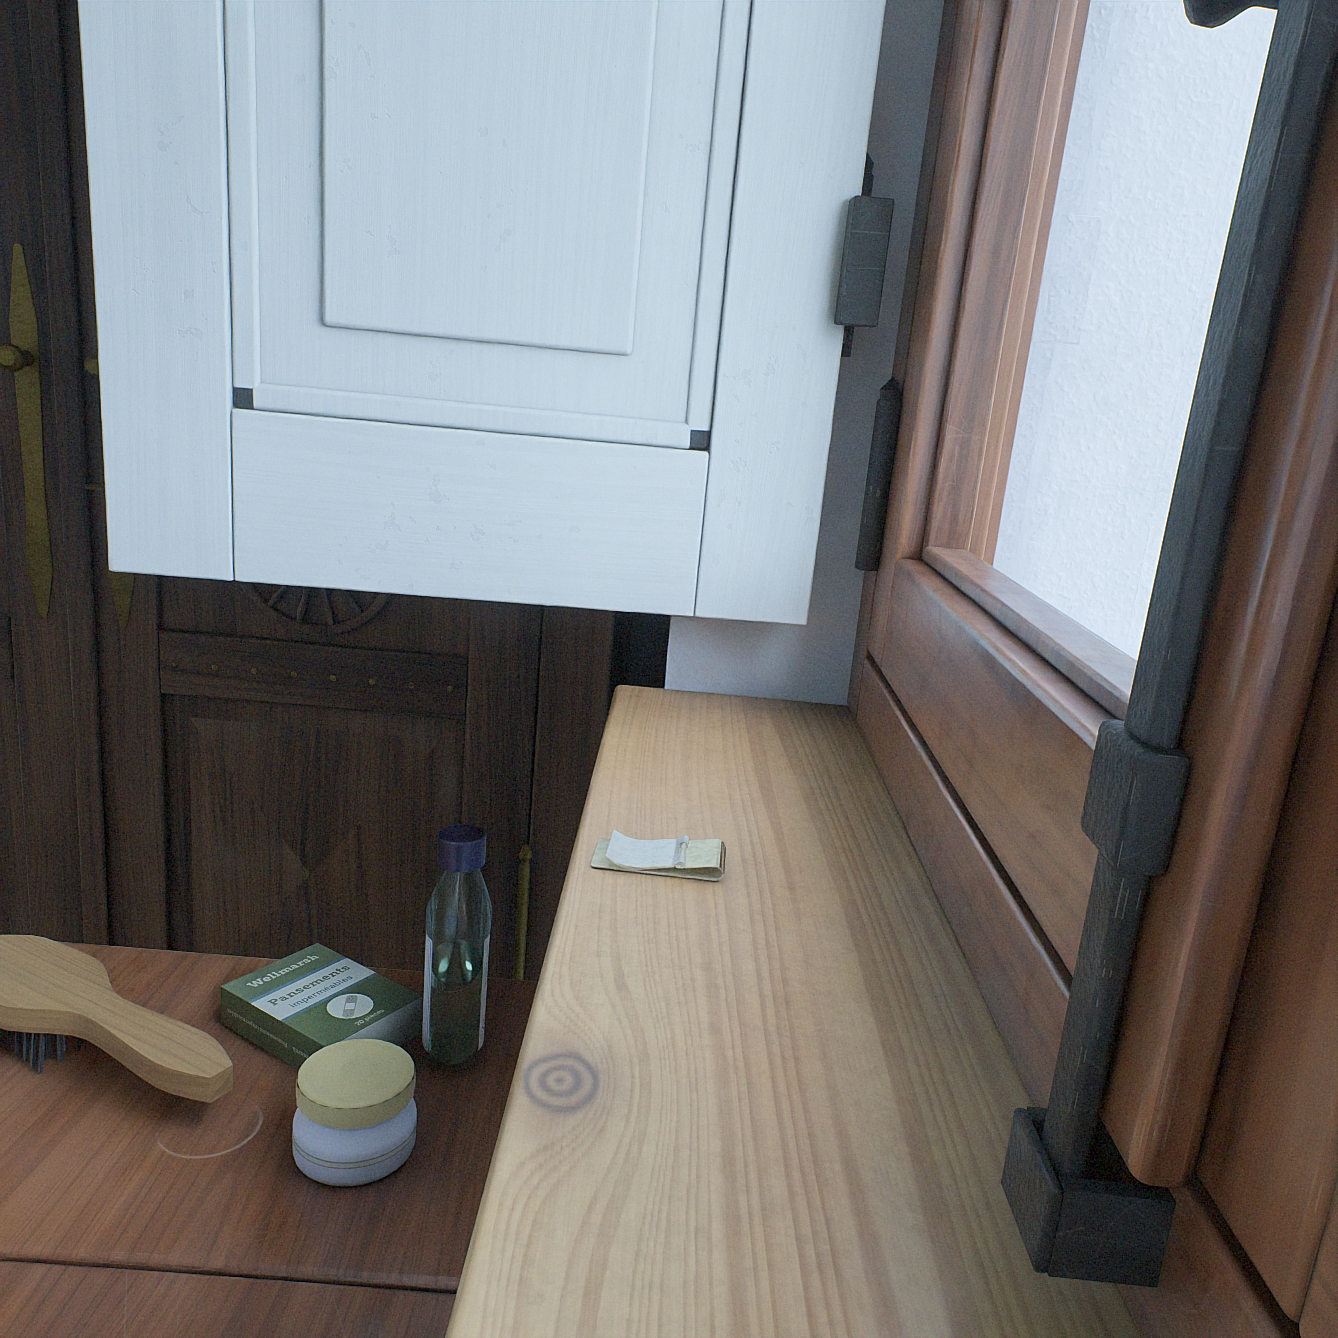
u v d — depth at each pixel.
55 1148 0.580
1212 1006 0.200
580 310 0.575
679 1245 0.247
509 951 1.456
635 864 0.425
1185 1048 0.203
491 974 1.465
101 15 0.528
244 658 1.359
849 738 0.611
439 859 0.650
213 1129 0.602
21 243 1.241
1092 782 0.220
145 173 0.547
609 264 0.570
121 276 0.558
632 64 0.547
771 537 0.609
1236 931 0.197
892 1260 0.248
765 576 0.615
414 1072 0.594
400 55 0.540
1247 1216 0.197
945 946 0.390
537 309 0.574
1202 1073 0.204
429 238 0.562
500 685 1.363
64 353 1.259
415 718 1.386
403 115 0.547
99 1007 0.634
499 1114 0.633
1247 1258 0.203
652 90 0.553
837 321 0.572
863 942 0.388
